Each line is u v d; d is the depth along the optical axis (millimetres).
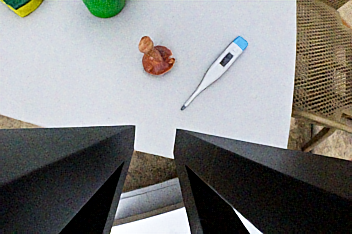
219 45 313
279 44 327
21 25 282
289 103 314
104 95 283
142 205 826
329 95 661
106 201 58
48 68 279
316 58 677
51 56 281
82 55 287
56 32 287
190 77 300
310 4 745
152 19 306
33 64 277
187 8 316
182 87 297
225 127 296
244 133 298
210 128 293
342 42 705
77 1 297
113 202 60
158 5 311
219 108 299
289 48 328
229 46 305
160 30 305
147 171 993
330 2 709
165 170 1003
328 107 653
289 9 341
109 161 51
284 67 321
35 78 274
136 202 825
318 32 695
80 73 283
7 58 273
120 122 280
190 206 65
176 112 291
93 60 288
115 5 269
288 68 322
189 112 293
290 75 321
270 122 305
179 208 446
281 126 307
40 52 280
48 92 274
